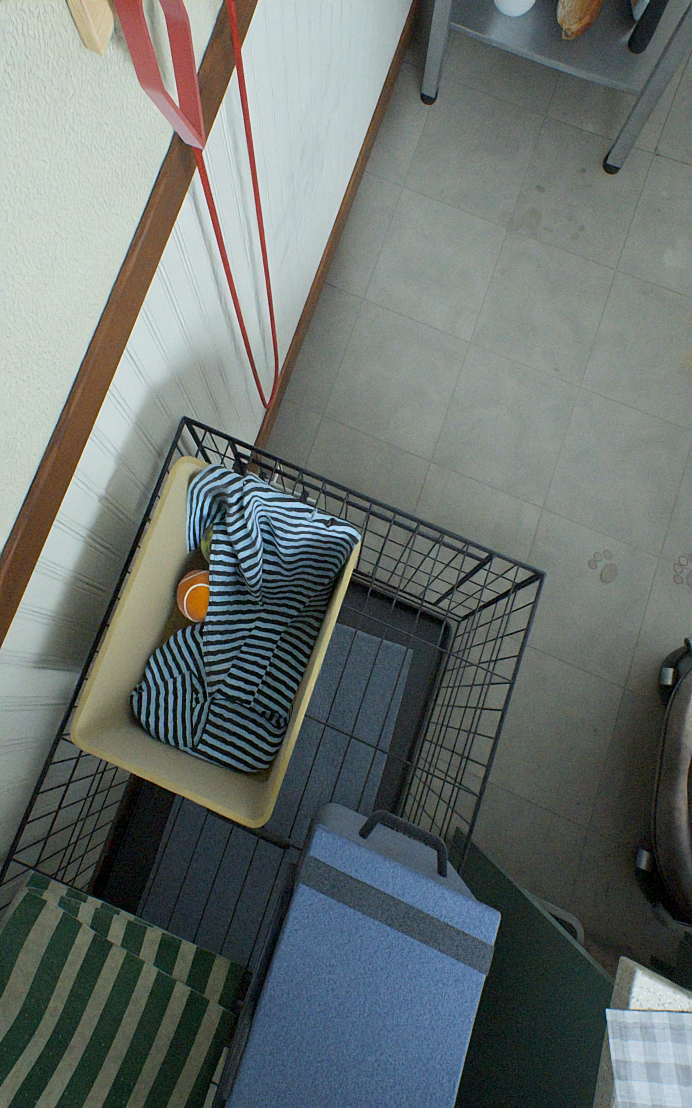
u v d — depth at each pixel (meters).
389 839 0.839
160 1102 0.863
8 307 0.583
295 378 1.735
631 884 1.546
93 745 0.789
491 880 1.201
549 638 1.631
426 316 1.761
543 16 1.688
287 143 1.163
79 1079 0.863
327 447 1.707
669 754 1.372
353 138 1.630
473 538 1.670
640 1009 0.678
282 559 0.901
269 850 1.533
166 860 1.530
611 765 1.586
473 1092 1.000
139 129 0.697
